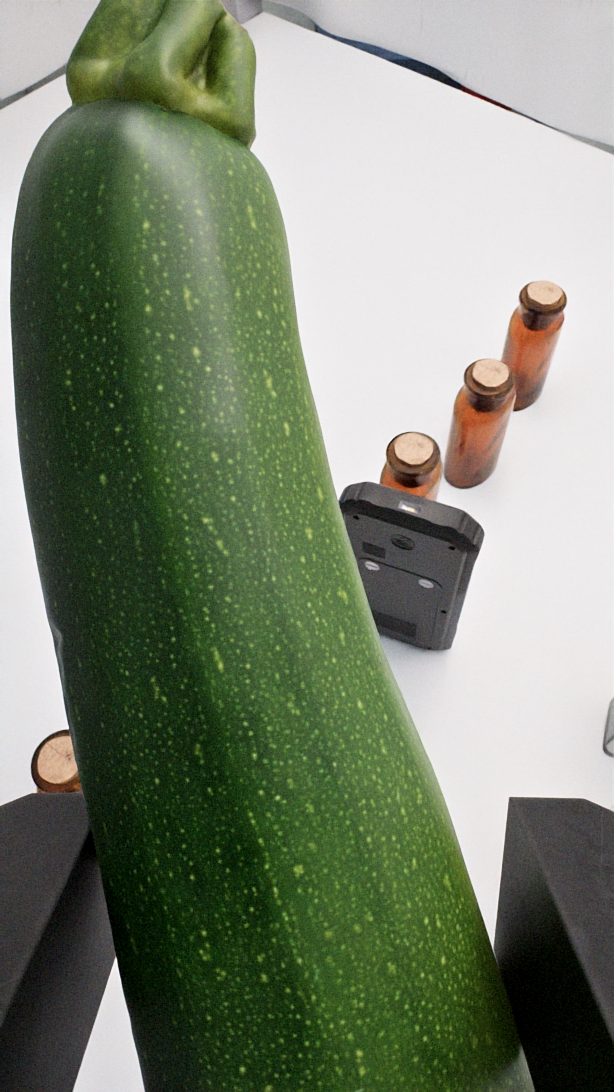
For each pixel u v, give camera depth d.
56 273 0.076
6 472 0.483
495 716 0.386
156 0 0.083
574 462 0.463
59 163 0.076
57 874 0.081
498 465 0.465
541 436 0.475
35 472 0.080
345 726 0.079
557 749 0.376
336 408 0.495
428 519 0.297
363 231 0.584
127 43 0.083
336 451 0.477
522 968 0.089
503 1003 0.087
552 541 0.436
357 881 0.076
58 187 0.076
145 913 0.078
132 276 0.073
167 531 0.074
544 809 0.094
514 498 0.452
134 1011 0.082
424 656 0.405
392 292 0.548
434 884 0.082
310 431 0.083
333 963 0.074
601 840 0.088
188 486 0.074
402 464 0.370
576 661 0.398
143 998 0.080
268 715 0.075
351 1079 0.072
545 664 0.399
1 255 0.595
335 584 0.082
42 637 0.422
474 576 0.427
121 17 0.082
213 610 0.074
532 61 0.617
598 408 0.484
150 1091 0.083
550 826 0.091
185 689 0.074
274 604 0.077
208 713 0.074
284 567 0.078
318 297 0.549
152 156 0.075
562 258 0.557
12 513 0.467
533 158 0.622
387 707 0.084
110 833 0.081
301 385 0.083
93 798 0.082
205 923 0.075
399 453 0.369
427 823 0.083
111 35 0.082
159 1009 0.079
